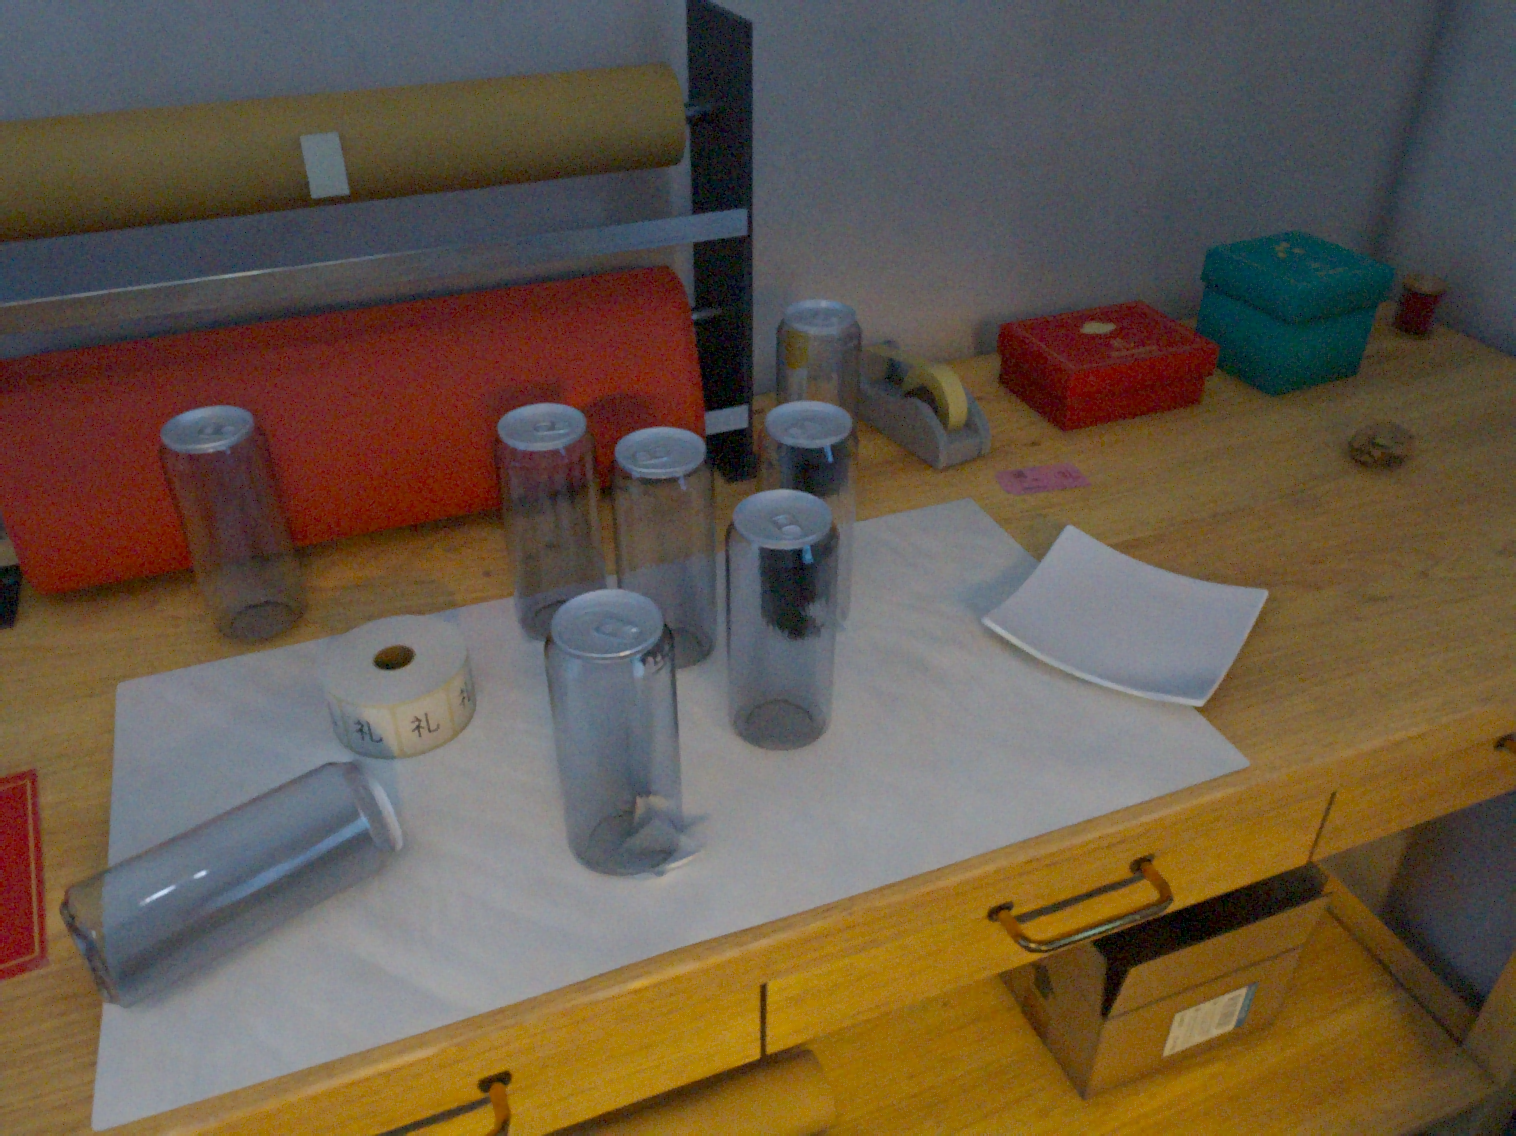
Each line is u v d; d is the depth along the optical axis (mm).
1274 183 1276
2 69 821
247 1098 569
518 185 988
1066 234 1213
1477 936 1452
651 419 959
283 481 875
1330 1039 1399
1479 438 1097
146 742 768
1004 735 772
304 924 651
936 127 1099
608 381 939
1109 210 1217
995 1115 1323
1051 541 959
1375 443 1039
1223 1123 1315
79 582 864
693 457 756
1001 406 1151
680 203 1047
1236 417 1131
